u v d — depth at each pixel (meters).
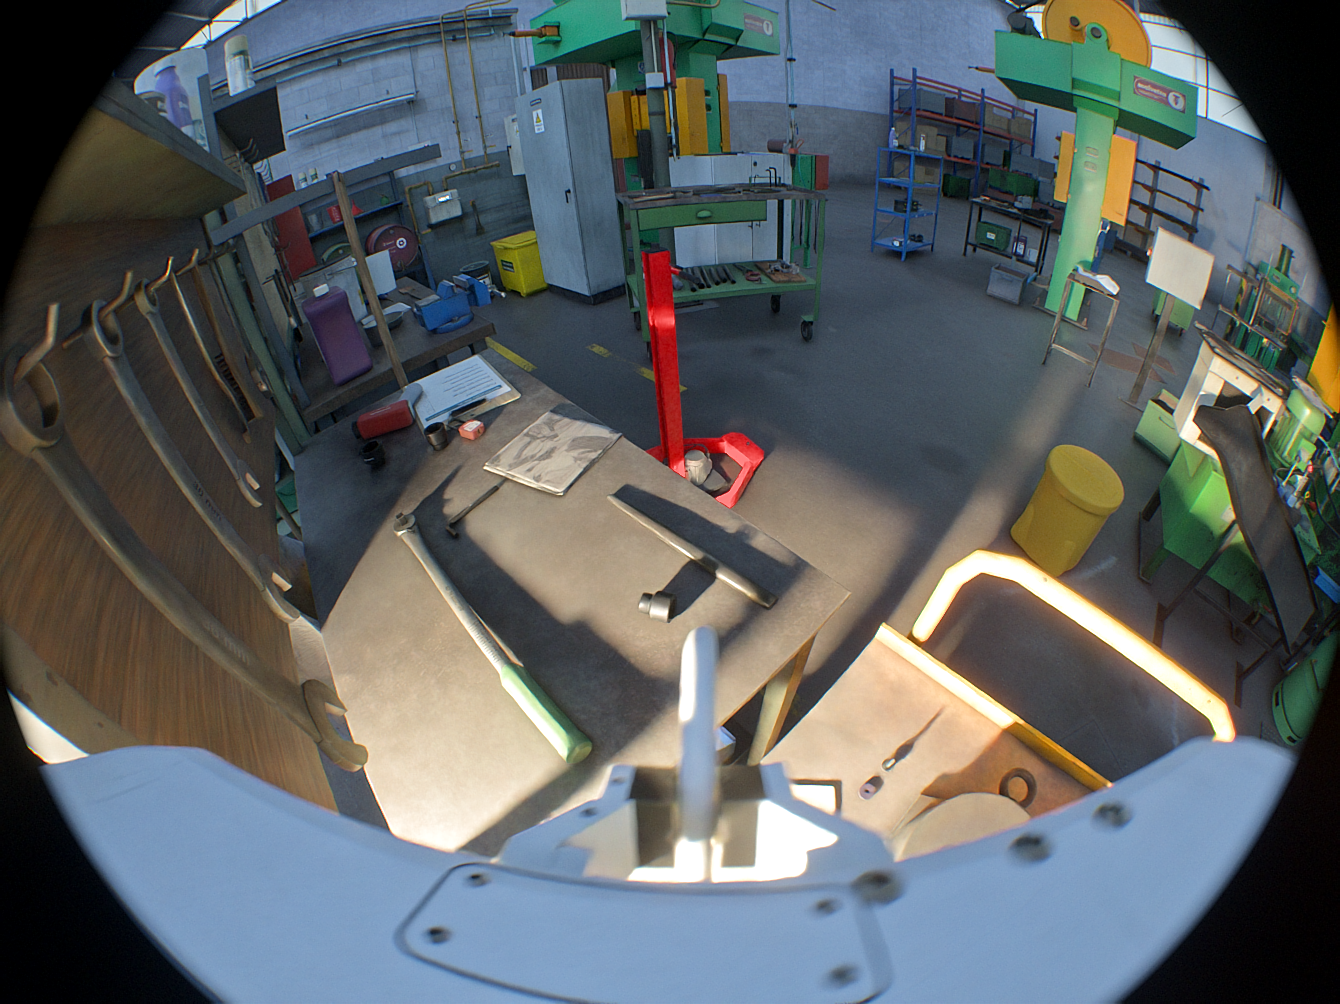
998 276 3.635
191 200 0.350
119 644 0.127
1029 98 2.939
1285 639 0.583
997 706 0.450
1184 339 3.420
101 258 0.174
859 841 0.055
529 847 0.056
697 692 0.094
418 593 0.603
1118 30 1.316
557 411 0.926
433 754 0.429
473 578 0.620
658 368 1.605
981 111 8.764
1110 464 1.884
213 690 0.205
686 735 0.087
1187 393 1.062
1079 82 1.912
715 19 2.623
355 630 0.555
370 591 0.607
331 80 2.337
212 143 0.541
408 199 3.402
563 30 2.727
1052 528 1.394
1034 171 8.112
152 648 0.158
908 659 0.549
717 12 2.590
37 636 0.064
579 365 2.955
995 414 2.277
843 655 1.367
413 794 0.391
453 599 0.565
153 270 0.299
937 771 0.433
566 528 0.682
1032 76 2.248
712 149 3.738
